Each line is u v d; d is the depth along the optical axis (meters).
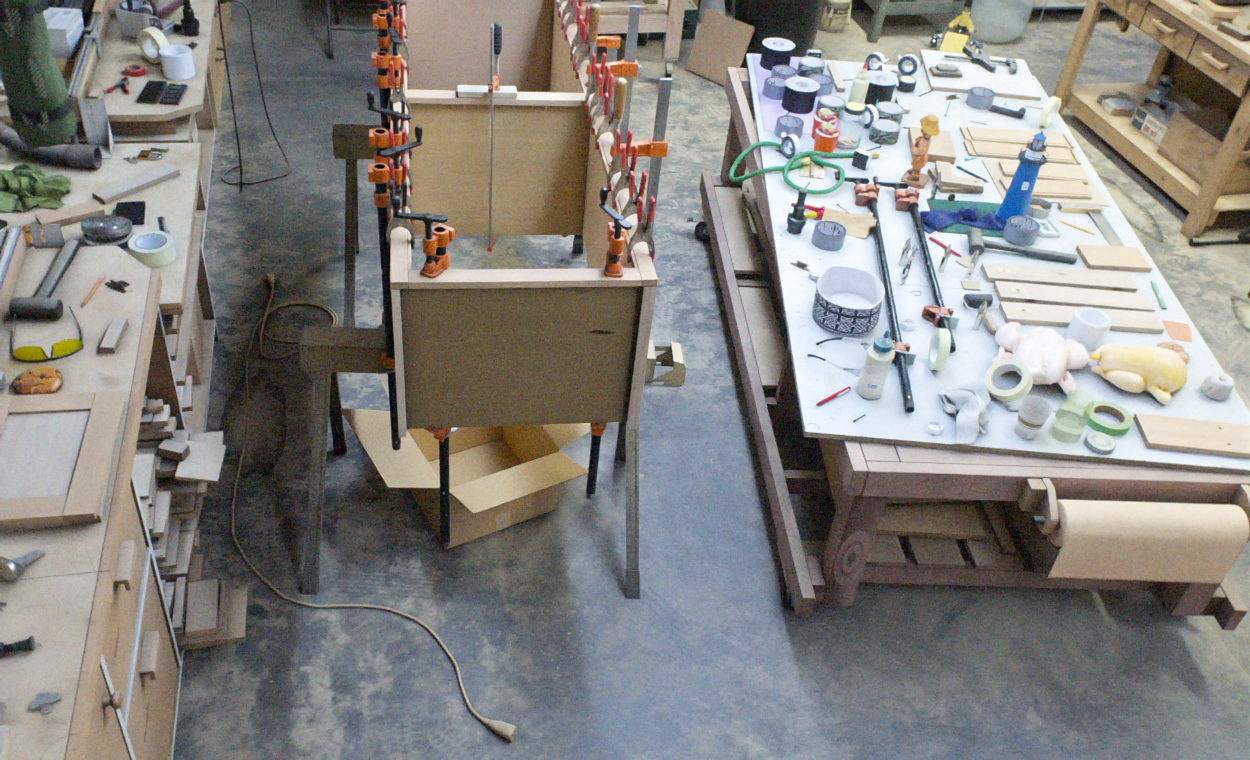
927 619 3.348
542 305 2.586
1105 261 3.562
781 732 3.002
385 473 3.163
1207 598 3.187
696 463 3.802
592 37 3.230
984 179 3.961
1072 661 3.272
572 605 3.278
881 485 2.798
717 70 6.248
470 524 3.391
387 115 3.062
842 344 3.142
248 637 3.112
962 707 3.115
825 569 3.114
